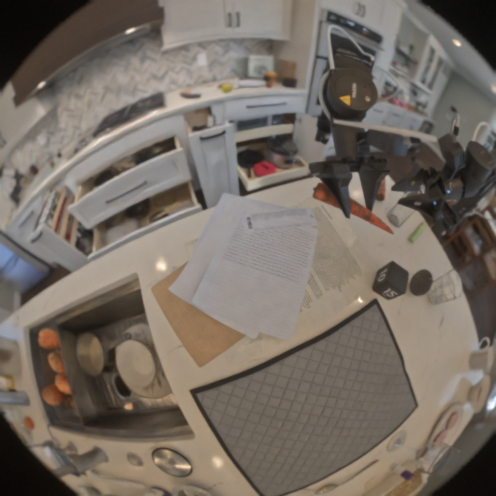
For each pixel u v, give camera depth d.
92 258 0.981
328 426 0.246
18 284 0.882
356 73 0.123
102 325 0.553
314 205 0.495
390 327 0.336
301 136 1.454
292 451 0.221
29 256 0.909
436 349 0.298
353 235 0.454
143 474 0.147
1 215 0.468
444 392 0.224
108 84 0.739
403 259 0.424
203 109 1.082
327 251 0.432
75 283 0.377
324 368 0.310
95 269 0.400
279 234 0.448
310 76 0.976
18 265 0.777
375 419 0.237
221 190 1.251
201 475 0.180
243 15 0.523
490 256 0.907
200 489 0.140
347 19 0.420
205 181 1.108
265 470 0.194
